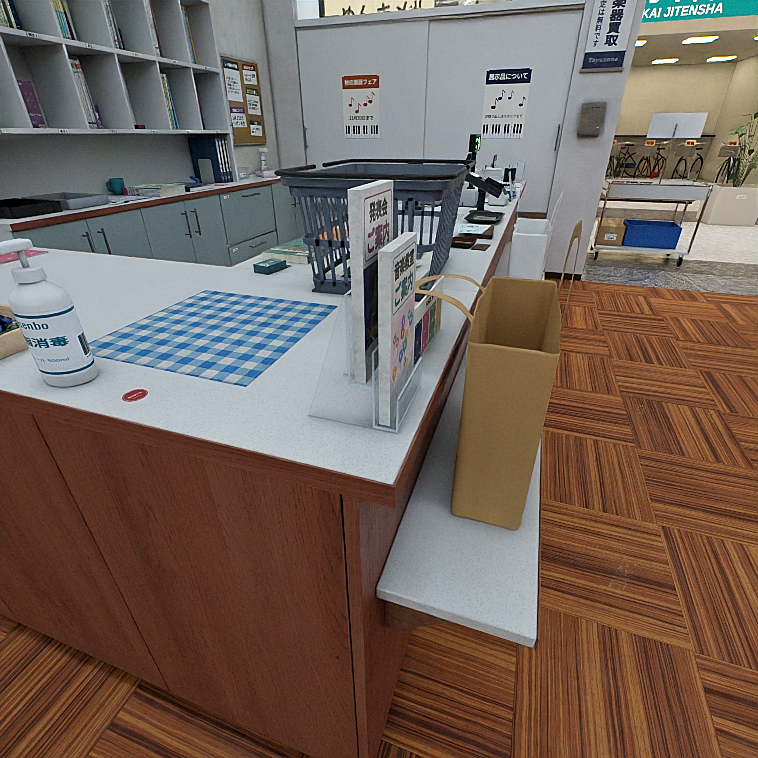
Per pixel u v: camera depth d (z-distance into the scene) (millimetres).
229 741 974
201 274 1091
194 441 507
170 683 965
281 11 3755
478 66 3524
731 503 1595
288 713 819
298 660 697
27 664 1117
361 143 4079
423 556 662
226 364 663
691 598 1270
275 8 3760
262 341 736
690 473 1735
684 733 985
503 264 2130
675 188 4112
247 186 3270
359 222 410
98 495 653
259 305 891
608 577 1331
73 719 1011
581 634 1180
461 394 1072
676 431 1979
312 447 489
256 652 736
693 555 1399
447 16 3412
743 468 1760
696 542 1443
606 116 3369
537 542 684
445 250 1090
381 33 3614
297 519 517
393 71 3716
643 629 1191
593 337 2891
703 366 2528
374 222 441
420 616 689
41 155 2292
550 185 3757
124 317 837
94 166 2573
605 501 1605
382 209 458
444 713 1020
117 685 1074
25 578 949
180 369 649
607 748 961
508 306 855
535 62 3393
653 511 1562
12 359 682
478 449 649
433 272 953
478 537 692
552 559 1387
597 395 2252
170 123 2717
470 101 3656
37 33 1948
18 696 1053
